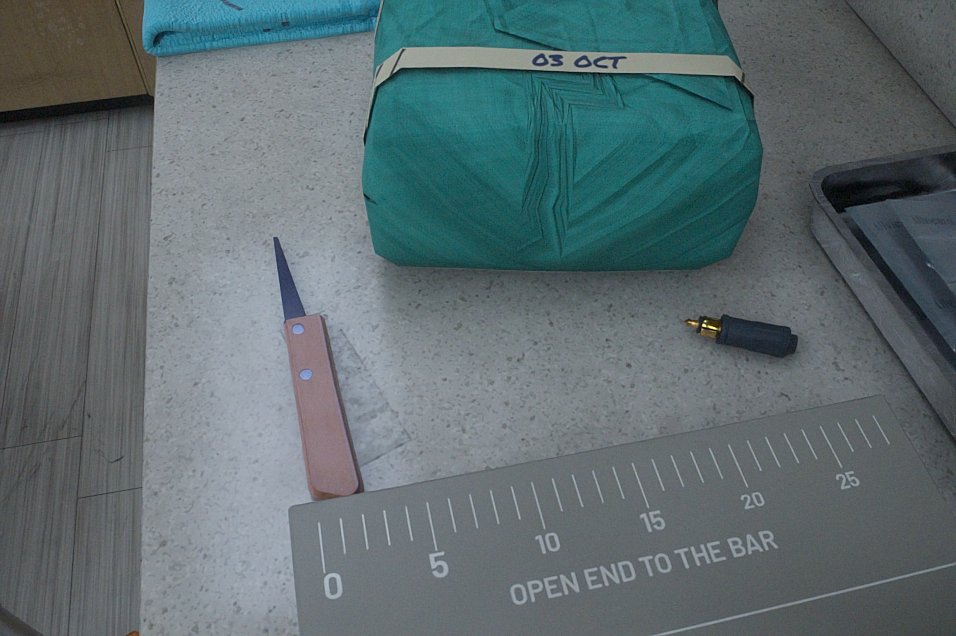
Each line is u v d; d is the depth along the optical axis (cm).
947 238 51.4
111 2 171.6
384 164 44.6
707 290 52.8
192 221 55.3
